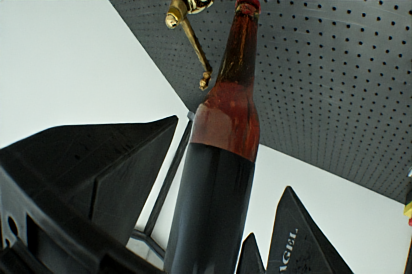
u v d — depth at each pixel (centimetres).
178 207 16.4
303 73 44.5
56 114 57.7
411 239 49.2
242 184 15.8
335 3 27.7
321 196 72.1
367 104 38.3
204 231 14.7
